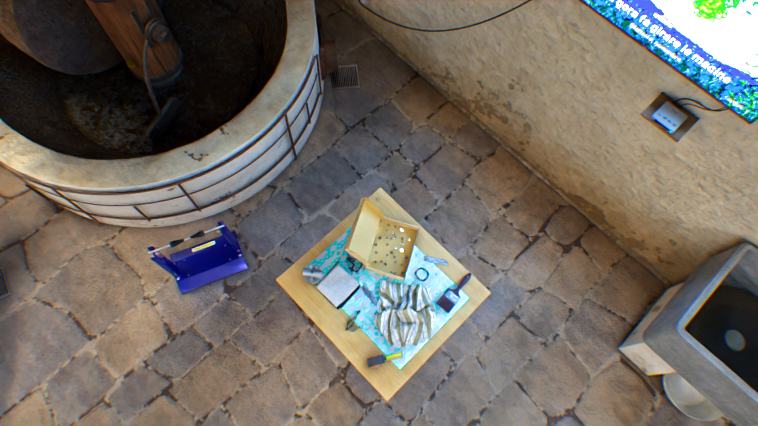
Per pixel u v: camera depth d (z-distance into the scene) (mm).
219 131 2978
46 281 3248
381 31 3914
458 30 3226
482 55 3213
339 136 3675
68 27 3112
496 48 3073
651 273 3381
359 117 3735
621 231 3355
